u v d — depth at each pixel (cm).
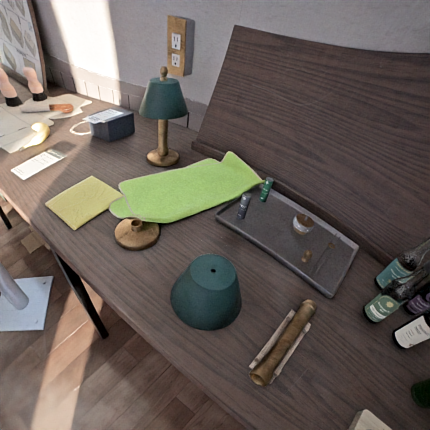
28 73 85.4
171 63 60.5
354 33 39.7
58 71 100.1
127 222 49.5
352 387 37.6
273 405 35.9
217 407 116.9
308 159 53.2
